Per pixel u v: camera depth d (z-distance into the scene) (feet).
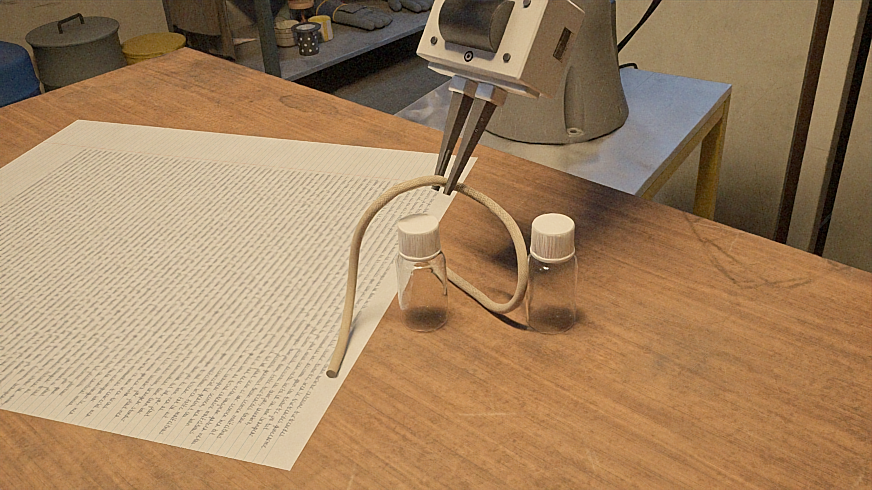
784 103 5.805
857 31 5.317
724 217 6.509
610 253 2.475
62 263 2.569
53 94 3.768
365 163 3.043
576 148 4.041
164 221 2.756
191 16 9.762
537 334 2.173
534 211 2.700
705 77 6.117
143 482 1.811
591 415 1.918
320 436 1.902
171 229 2.711
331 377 2.065
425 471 1.800
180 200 2.873
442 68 2.145
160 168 3.087
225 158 3.132
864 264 5.913
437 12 2.115
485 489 1.751
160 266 2.529
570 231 2.035
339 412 1.965
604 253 2.476
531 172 2.926
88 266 2.548
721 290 2.296
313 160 3.083
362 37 10.997
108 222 2.768
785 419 1.879
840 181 5.775
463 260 2.480
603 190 2.795
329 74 11.771
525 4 1.937
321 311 2.299
